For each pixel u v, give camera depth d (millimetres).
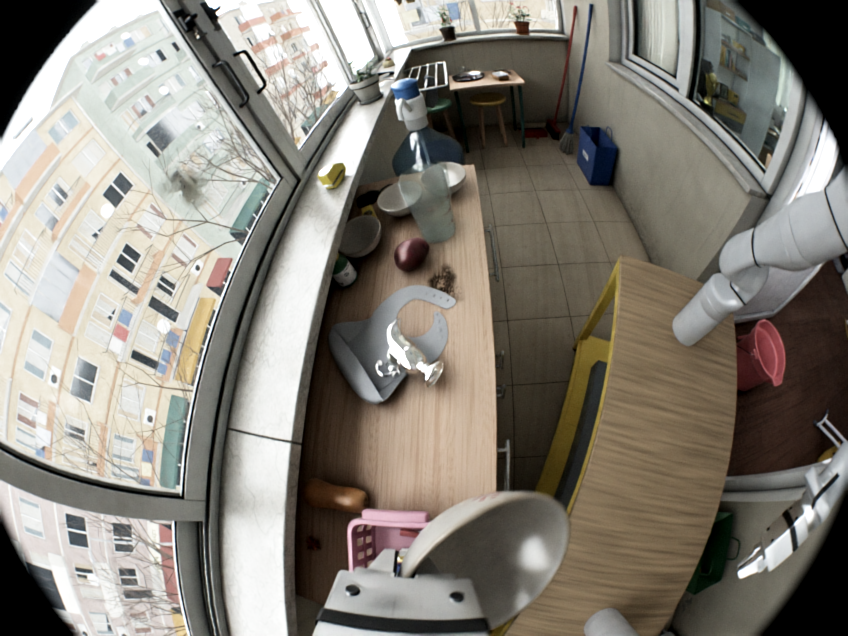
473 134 2232
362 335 616
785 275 496
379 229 662
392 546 412
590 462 483
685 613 369
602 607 315
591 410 890
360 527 443
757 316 842
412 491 454
